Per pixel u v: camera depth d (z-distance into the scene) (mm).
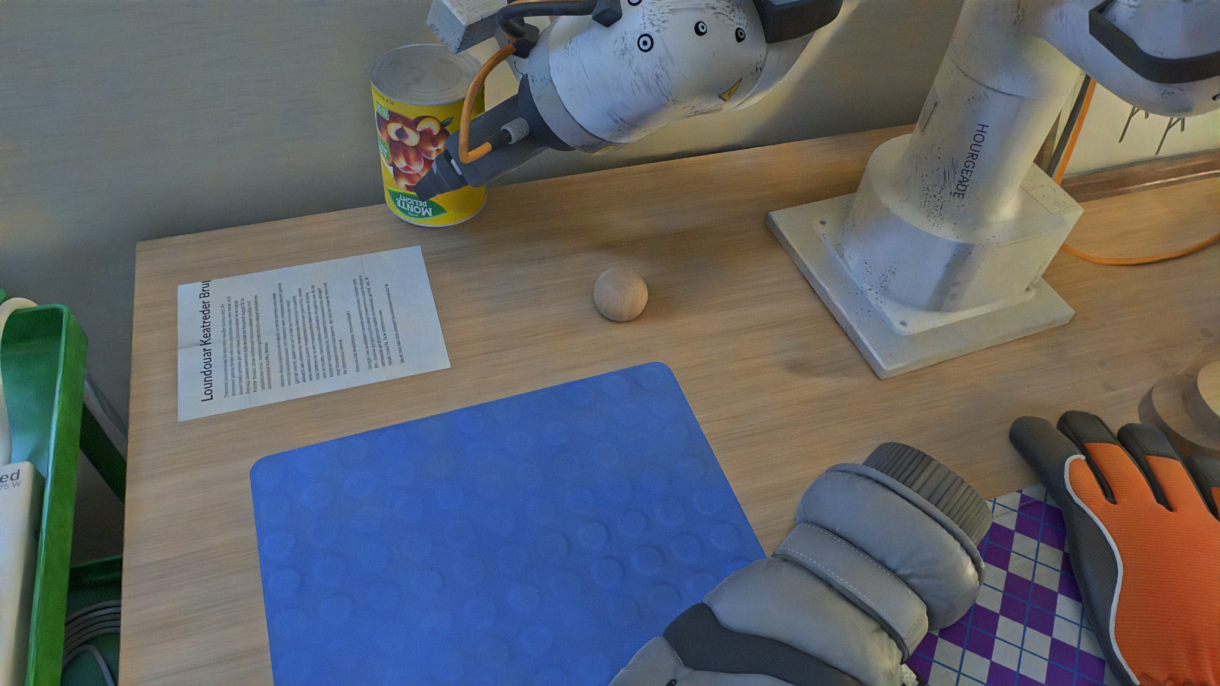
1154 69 386
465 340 598
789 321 629
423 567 485
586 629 468
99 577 799
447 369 581
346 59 603
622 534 506
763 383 590
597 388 575
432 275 637
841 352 612
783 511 526
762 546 510
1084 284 674
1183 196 756
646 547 502
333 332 595
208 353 577
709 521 515
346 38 591
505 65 646
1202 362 603
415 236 662
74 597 789
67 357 527
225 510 503
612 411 563
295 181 668
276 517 499
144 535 490
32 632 415
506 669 451
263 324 596
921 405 586
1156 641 453
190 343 581
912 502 466
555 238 670
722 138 770
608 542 502
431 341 595
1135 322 650
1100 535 485
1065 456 525
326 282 625
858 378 598
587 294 634
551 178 718
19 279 658
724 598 436
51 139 581
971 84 511
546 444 544
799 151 763
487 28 463
